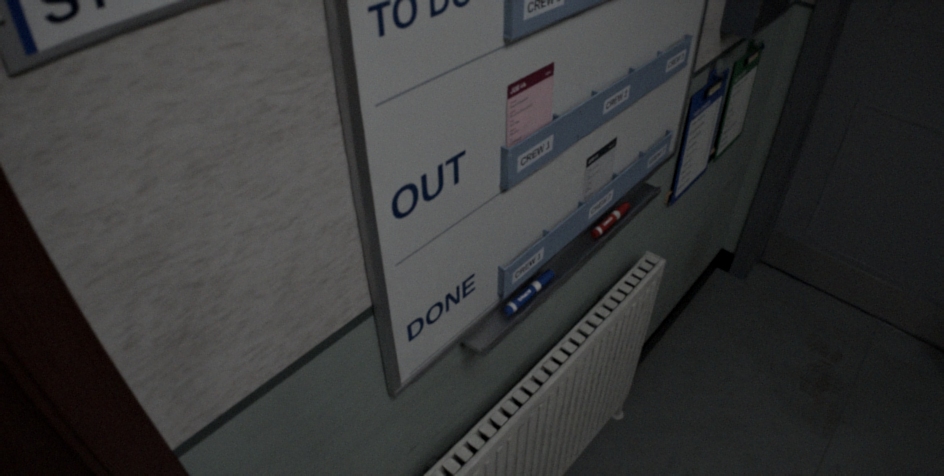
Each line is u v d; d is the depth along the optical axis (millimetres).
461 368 1037
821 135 2096
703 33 1251
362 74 566
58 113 375
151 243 479
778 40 1802
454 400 1072
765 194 2195
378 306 746
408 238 737
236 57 468
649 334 2086
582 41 852
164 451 562
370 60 565
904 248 2065
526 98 802
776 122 2041
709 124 1522
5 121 348
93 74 384
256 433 687
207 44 443
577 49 851
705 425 1928
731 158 1933
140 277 483
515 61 748
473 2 640
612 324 1332
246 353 621
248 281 582
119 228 450
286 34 495
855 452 1818
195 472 632
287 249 605
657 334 2137
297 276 633
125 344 497
